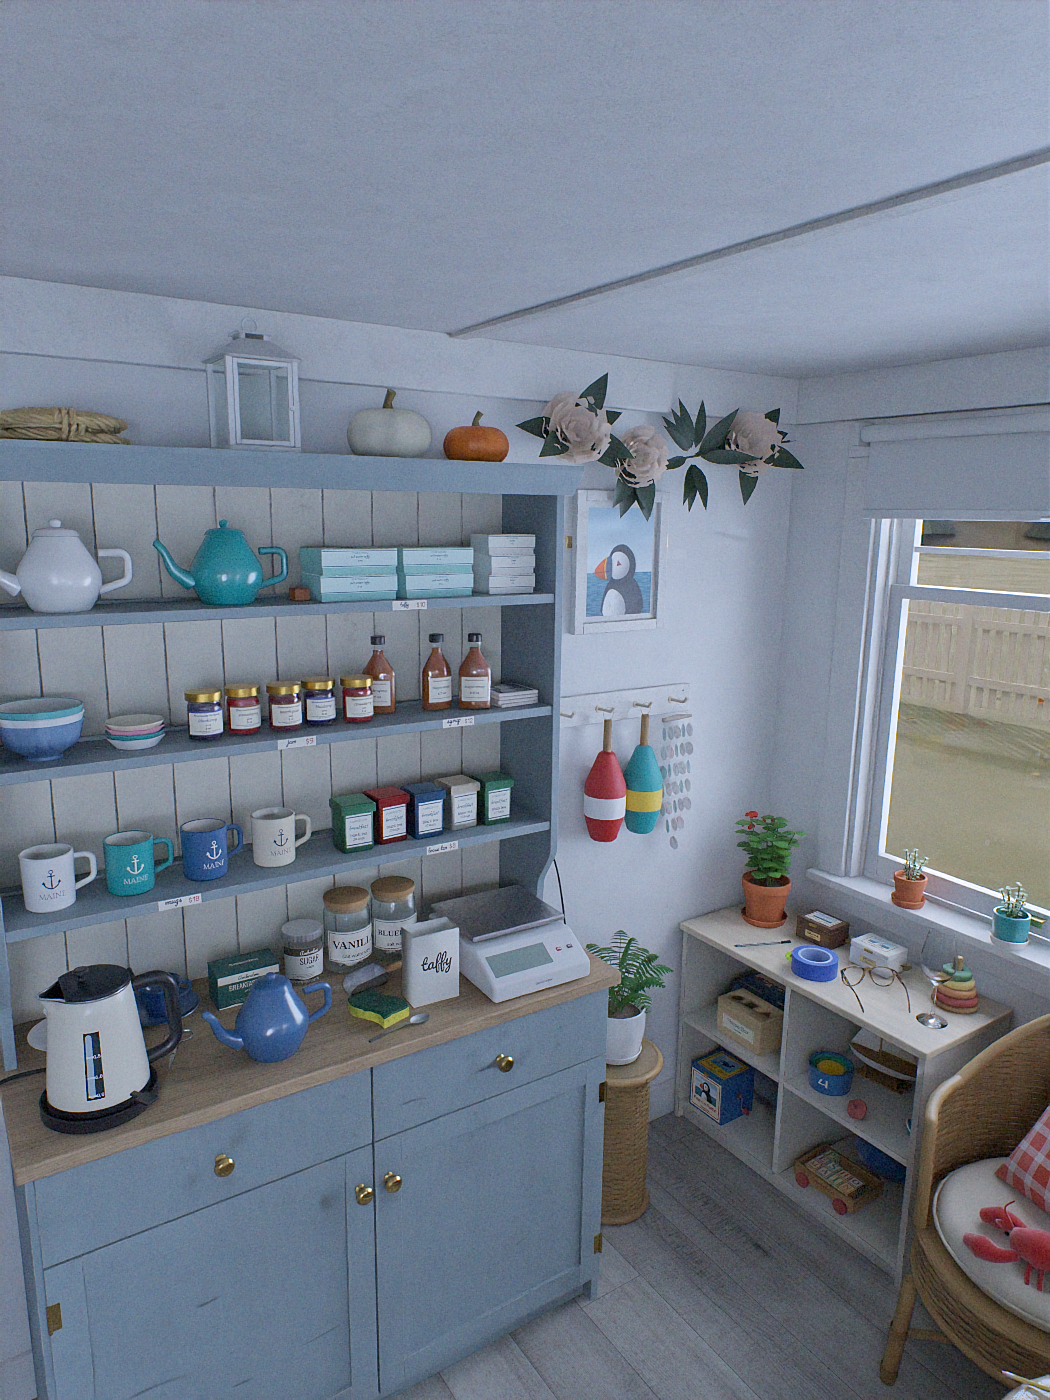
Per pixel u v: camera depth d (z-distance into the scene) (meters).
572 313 1.807
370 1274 1.816
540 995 1.927
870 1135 2.286
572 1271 2.133
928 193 1.092
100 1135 1.480
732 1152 2.729
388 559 1.851
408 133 0.954
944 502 2.305
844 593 2.599
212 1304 1.646
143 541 1.762
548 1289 2.100
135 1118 1.522
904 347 2.121
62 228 1.298
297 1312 1.748
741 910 2.811
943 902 2.517
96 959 1.850
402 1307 1.875
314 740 1.793
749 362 2.360
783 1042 2.489
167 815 1.877
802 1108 2.572
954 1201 1.952
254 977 1.877
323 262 1.458
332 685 1.856
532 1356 2.066
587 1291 2.220
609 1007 2.417
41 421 1.449
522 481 1.923
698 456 2.467
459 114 0.906
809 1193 2.490
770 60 0.790
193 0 0.709
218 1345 1.667
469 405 2.117
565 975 1.967
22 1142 1.461
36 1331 1.626
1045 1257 1.736
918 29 0.736
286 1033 1.661
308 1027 1.722
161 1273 1.582
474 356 2.069
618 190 1.114
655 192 1.119
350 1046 1.735
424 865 2.236
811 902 2.833
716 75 0.818
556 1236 2.095
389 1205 1.812
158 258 1.448
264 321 1.810
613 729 2.524
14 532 1.643
